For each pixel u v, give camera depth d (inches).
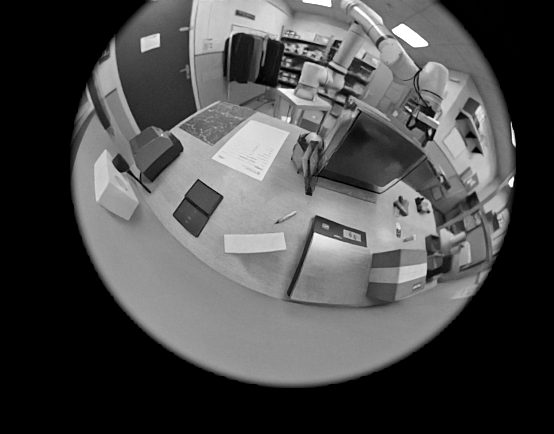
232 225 10.77
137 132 22.22
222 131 18.39
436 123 8.24
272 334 2.06
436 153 47.88
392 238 13.34
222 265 7.97
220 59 44.32
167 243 5.52
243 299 4.94
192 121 18.32
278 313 4.50
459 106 19.81
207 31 23.97
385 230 14.09
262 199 13.44
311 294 6.83
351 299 6.51
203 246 8.45
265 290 7.49
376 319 3.20
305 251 10.07
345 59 22.40
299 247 11.03
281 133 21.52
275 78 76.41
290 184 15.58
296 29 71.40
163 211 8.57
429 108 8.26
